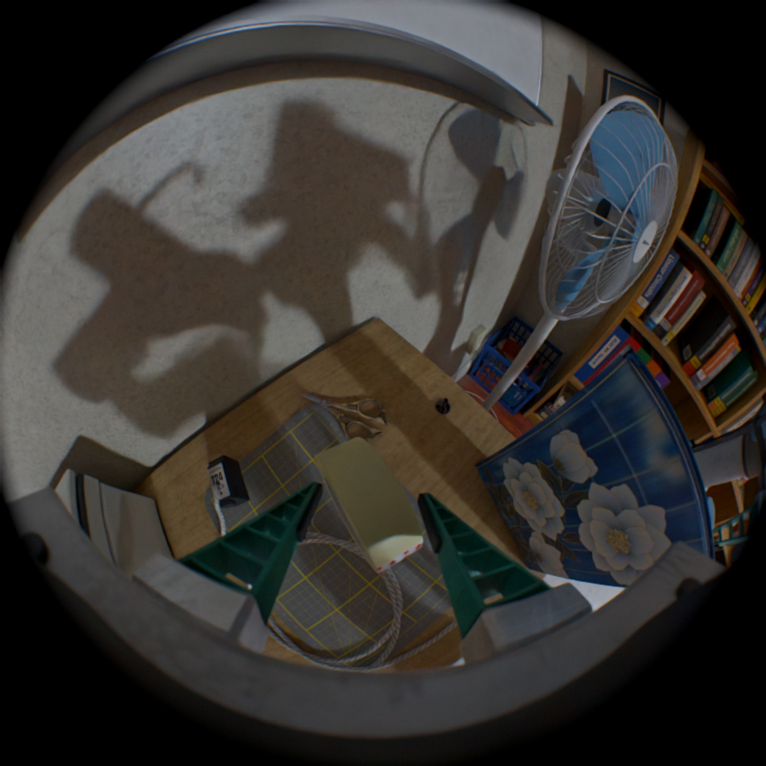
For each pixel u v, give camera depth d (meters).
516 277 0.780
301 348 0.336
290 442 0.267
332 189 0.193
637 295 0.358
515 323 1.137
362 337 0.362
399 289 0.393
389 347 0.350
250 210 0.157
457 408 0.292
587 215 0.196
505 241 0.520
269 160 0.130
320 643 0.133
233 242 0.169
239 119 0.081
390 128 0.161
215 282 0.183
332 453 0.079
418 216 0.294
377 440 0.271
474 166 0.267
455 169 0.256
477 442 0.265
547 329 0.398
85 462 0.123
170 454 0.259
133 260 0.103
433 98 0.139
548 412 0.920
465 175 0.275
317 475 0.245
